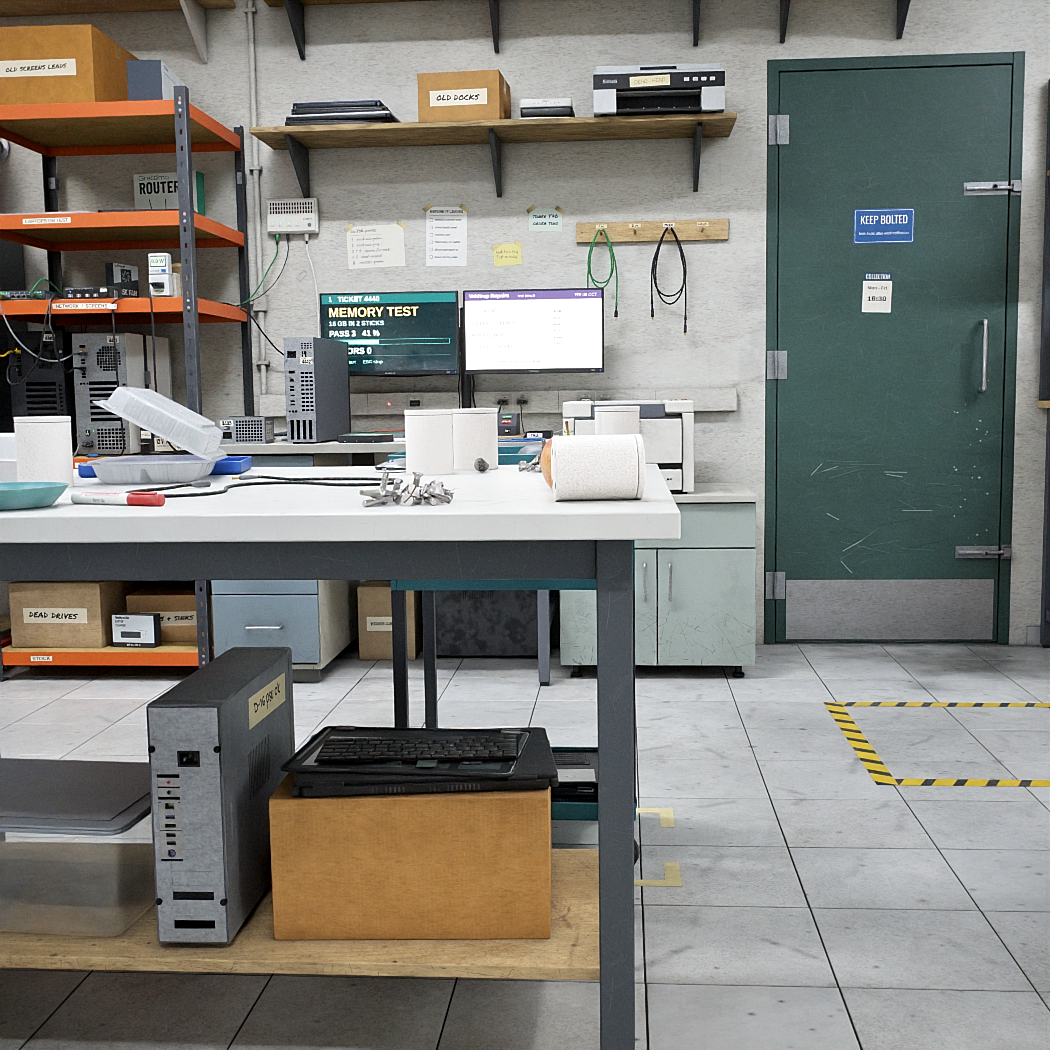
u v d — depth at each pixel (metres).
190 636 4.224
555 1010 1.856
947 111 4.283
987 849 2.485
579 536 1.297
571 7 4.339
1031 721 3.432
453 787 1.680
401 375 4.341
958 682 3.900
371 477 1.829
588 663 3.997
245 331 4.513
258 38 4.429
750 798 2.816
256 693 1.791
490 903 1.678
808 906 2.224
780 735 3.326
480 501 1.442
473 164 4.422
